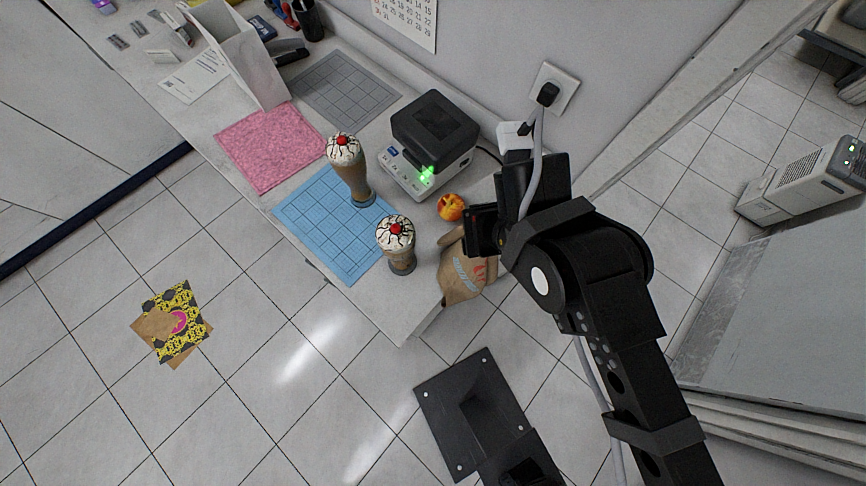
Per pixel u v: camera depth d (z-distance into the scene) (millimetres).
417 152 635
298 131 787
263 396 1361
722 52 367
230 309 1496
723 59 370
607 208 1741
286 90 803
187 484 1240
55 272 1547
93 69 1252
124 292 1517
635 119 496
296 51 869
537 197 248
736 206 1739
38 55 1118
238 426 1317
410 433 1320
